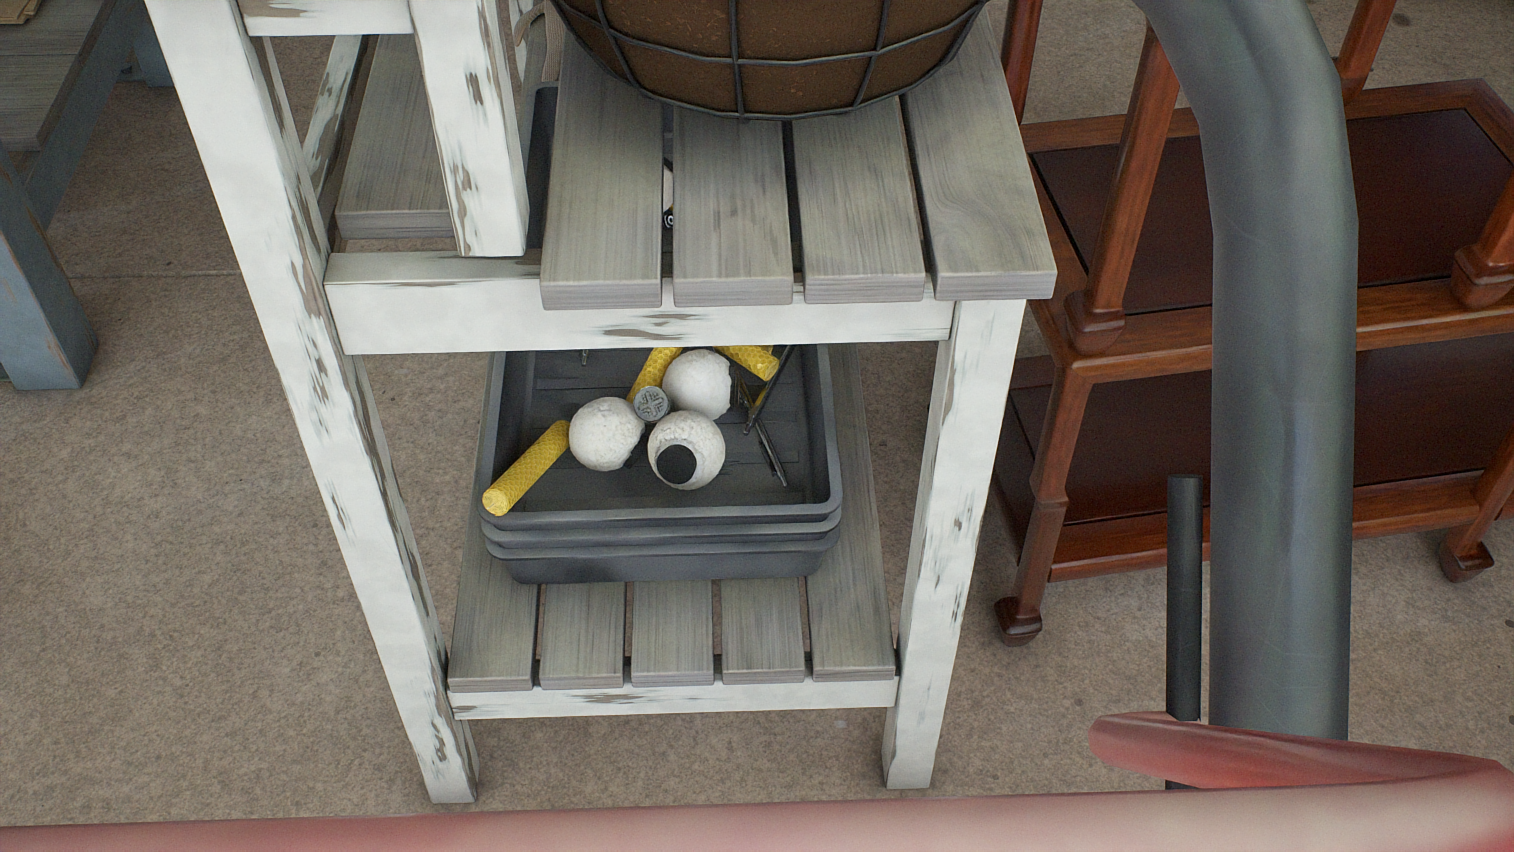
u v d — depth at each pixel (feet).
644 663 3.428
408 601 3.138
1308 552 0.737
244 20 2.071
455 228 2.352
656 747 3.969
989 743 3.977
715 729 4.007
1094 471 4.204
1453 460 4.233
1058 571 3.980
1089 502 4.125
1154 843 0.310
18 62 5.035
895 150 2.604
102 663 4.154
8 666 4.147
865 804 0.317
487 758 3.946
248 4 2.051
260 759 3.944
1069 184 3.707
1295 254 0.721
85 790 3.880
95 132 5.889
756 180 2.545
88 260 5.350
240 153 2.222
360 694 4.083
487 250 2.388
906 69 2.443
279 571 4.377
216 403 4.854
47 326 4.672
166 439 4.743
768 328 2.575
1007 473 4.198
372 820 0.315
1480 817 0.326
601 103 2.703
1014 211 2.486
